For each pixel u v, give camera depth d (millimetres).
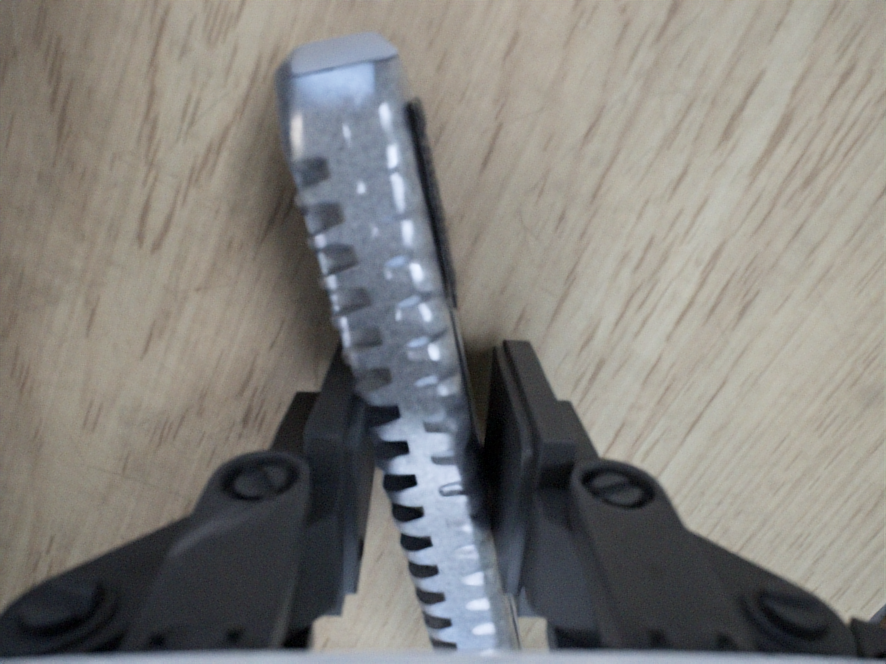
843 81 102
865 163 107
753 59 100
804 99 103
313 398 99
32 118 103
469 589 103
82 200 108
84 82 101
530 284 115
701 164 107
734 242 112
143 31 98
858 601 146
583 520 65
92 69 100
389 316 79
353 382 88
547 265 114
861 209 110
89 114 103
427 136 84
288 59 74
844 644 58
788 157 106
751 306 117
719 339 120
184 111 103
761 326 119
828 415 126
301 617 72
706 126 104
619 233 111
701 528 138
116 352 120
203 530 59
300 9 97
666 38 99
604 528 64
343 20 98
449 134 104
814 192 109
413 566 106
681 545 62
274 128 104
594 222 111
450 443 89
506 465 91
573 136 105
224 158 106
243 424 126
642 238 112
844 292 116
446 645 113
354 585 85
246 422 126
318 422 76
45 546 138
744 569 67
